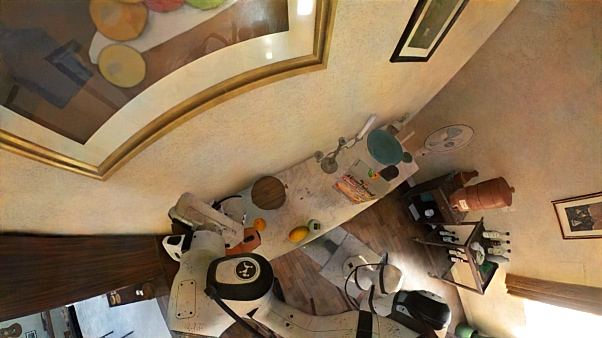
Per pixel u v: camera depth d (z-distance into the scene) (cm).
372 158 85.5
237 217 73.4
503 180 43.9
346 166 83.6
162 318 100.4
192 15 10.1
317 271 134.8
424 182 137.2
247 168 62.4
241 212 74.4
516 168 41.9
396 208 156.8
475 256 67.5
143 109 16.6
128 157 20.1
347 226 151.5
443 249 116.5
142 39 8.7
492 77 38.8
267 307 20.0
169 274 63.9
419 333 9.5
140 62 10.8
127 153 19.6
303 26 18.4
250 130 41.2
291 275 133.5
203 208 27.7
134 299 49.3
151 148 25.2
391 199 161.0
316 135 65.6
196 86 19.9
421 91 69.0
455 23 21.4
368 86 45.6
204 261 17.1
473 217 85.9
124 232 46.2
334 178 81.0
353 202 71.6
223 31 14.2
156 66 12.8
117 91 11.2
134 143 19.5
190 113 22.7
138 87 13.3
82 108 8.2
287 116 43.6
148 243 61.0
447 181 92.4
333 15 16.6
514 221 46.0
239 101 29.7
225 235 27.8
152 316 98.7
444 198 88.9
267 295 16.3
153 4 6.2
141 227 53.3
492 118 50.3
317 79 34.0
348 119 64.8
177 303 10.3
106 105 11.1
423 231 144.2
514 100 31.5
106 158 17.0
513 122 36.9
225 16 12.4
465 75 55.6
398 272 39.3
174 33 10.7
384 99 60.4
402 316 12.9
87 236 27.6
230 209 75.0
